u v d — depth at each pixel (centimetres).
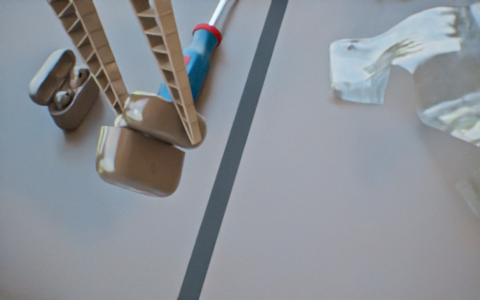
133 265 70.1
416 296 64.9
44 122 80.8
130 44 85.3
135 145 48.8
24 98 83.0
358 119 75.6
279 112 77.4
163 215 72.6
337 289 66.2
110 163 48.0
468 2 81.9
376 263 67.0
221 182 73.7
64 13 52.1
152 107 47.9
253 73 80.6
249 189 72.9
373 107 76.2
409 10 82.5
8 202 75.8
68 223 73.5
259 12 85.3
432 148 72.7
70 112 77.7
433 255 66.7
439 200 69.6
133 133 48.6
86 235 72.5
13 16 90.1
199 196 73.2
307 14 84.2
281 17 84.4
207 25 81.3
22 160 78.4
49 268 71.2
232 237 70.3
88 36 51.3
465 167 71.1
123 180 48.5
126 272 69.8
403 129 74.3
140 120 47.8
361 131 74.8
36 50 86.7
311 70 79.8
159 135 49.0
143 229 72.1
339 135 74.9
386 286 65.8
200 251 70.0
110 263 70.6
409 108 75.5
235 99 79.1
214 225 71.2
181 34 85.1
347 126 75.3
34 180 76.9
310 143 74.8
